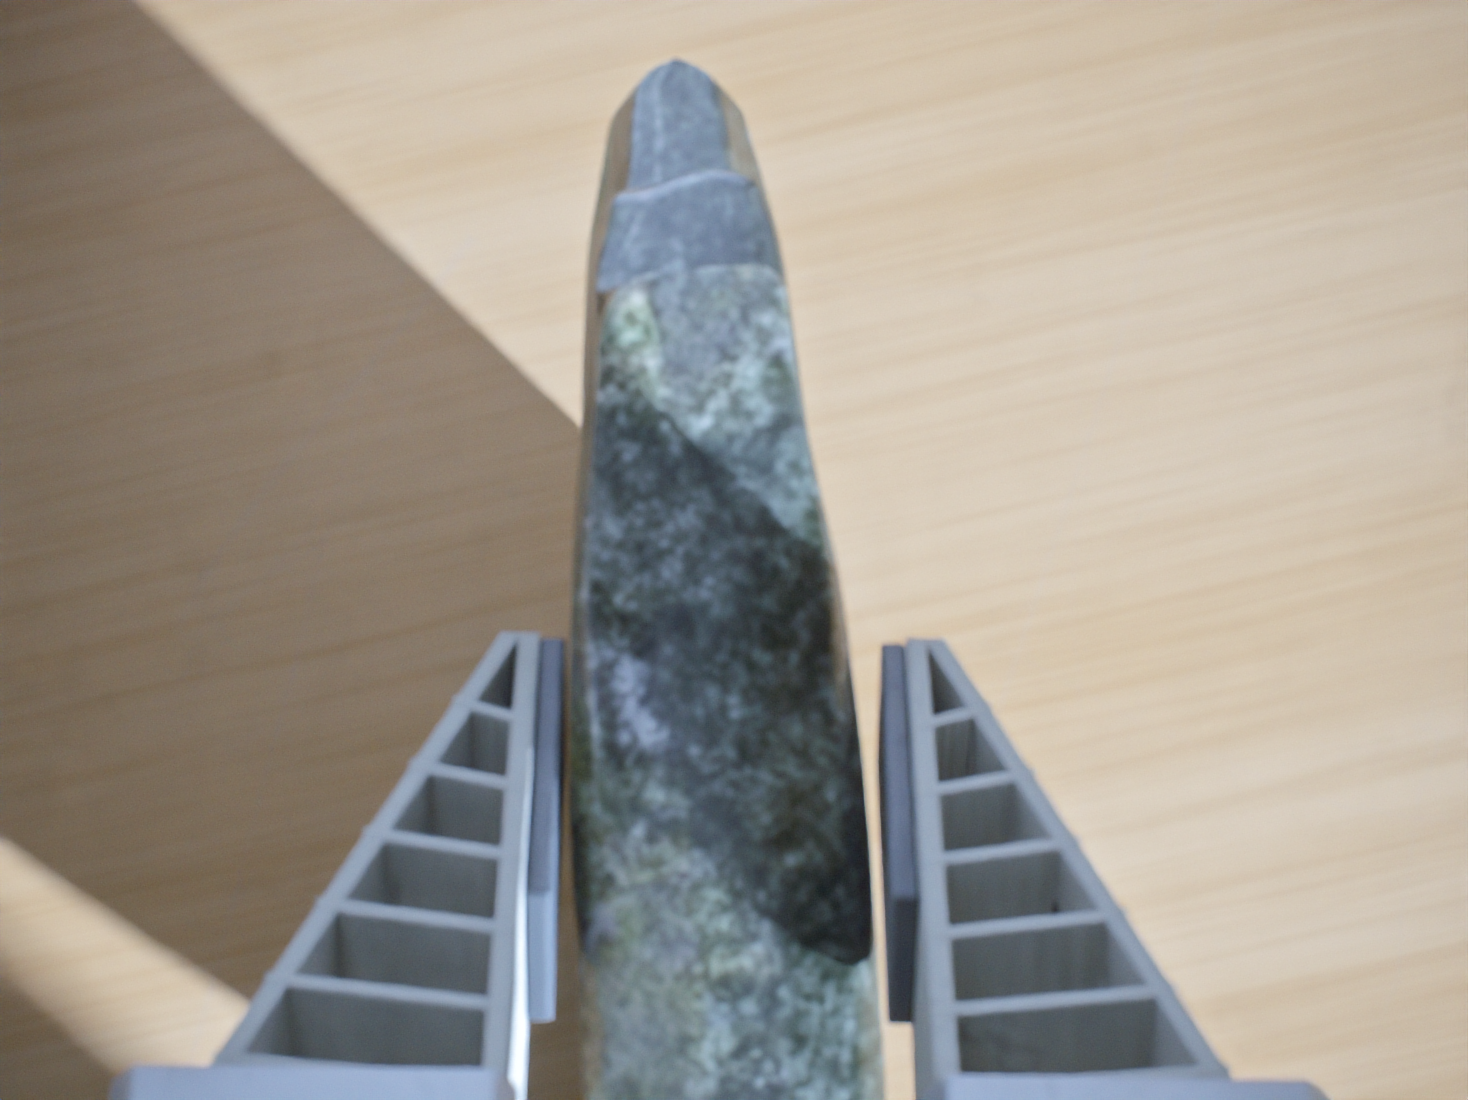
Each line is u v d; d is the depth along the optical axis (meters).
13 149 0.385
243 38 0.385
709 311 0.324
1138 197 0.388
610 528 0.325
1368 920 0.395
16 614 0.389
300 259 0.387
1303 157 0.388
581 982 0.327
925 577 0.391
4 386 0.387
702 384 0.323
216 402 0.388
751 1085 0.322
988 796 0.321
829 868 0.325
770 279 0.323
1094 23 0.387
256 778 0.391
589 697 0.327
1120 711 0.393
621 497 0.324
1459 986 0.396
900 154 0.387
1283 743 0.393
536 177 0.387
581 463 0.341
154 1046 0.393
